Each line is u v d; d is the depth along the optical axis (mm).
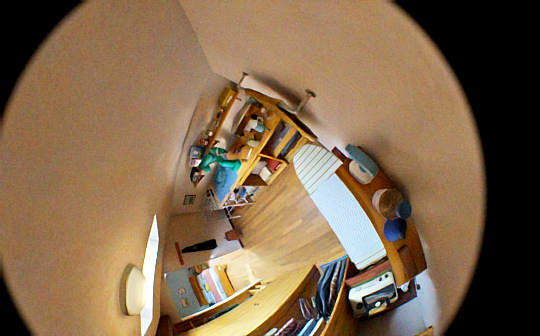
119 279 201
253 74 429
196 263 2121
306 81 216
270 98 369
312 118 572
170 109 381
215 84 972
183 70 273
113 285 160
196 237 2492
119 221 227
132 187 285
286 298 970
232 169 1565
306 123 891
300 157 951
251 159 1396
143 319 476
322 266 1386
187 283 4296
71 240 59
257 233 2550
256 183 2027
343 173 376
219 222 3057
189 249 2132
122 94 100
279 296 1108
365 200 310
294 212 1885
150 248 985
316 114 443
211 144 1406
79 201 81
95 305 66
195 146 1446
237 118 1384
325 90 191
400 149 94
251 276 2734
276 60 192
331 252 1381
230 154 1710
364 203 313
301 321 722
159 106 271
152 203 593
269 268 2296
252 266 2697
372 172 156
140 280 266
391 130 91
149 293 708
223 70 617
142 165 323
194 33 139
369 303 302
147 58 93
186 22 77
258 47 161
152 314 601
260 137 1266
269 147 1658
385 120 90
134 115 170
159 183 669
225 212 3358
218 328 822
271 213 2253
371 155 265
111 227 185
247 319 862
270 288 1545
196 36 160
